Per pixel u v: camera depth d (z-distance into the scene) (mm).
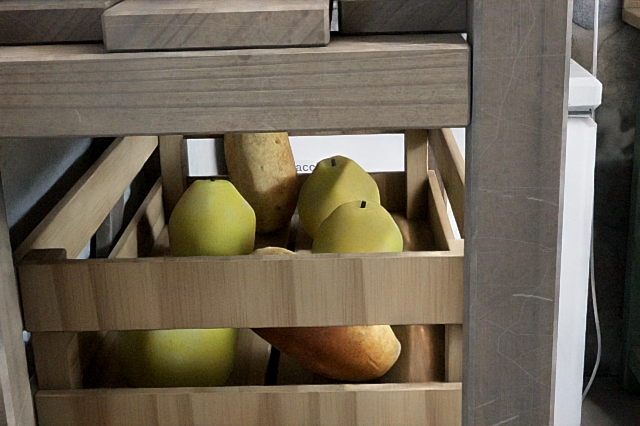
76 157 852
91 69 475
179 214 886
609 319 2397
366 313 586
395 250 830
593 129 1641
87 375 727
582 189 1665
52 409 611
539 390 521
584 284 1725
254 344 767
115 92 478
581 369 1779
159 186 1027
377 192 958
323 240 829
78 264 581
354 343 668
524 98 473
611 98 2229
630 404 2307
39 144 752
